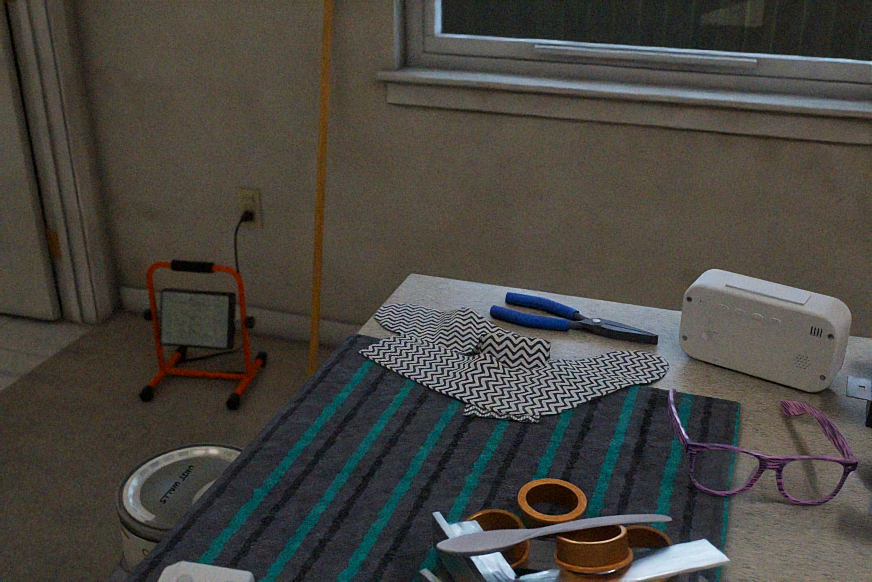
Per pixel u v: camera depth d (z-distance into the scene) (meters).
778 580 0.598
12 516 2.085
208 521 0.638
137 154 2.764
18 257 2.858
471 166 2.433
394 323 0.916
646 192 2.309
